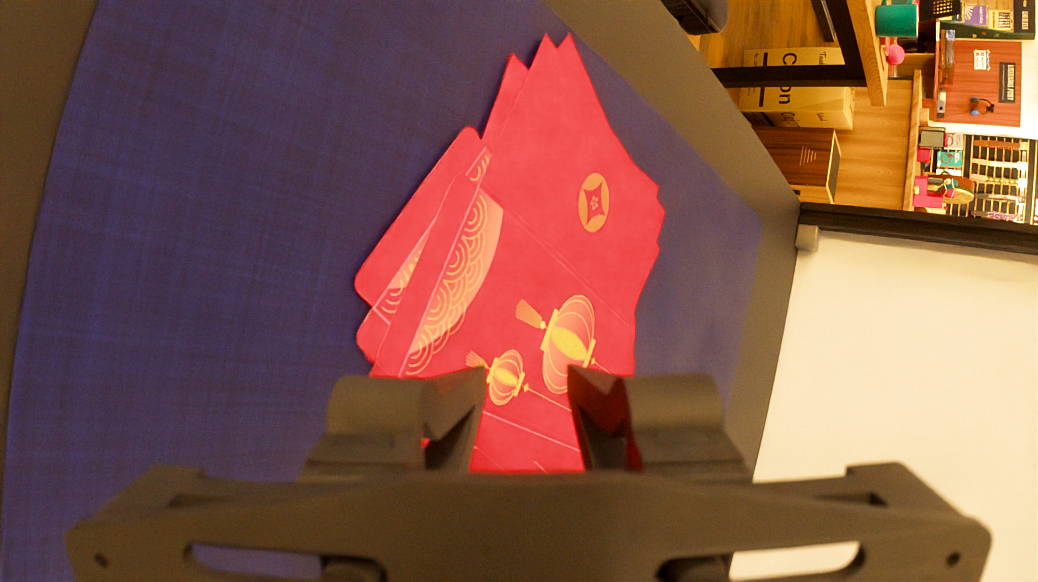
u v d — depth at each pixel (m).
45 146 0.117
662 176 0.376
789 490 0.092
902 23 1.147
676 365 0.444
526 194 0.261
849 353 0.691
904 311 0.658
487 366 0.258
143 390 0.144
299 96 0.169
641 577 0.076
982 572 0.077
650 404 0.115
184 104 0.142
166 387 0.150
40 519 0.123
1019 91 4.610
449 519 0.075
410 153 0.208
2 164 0.110
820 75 1.534
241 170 0.159
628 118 0.330
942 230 0.617
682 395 0.116
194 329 0.154
